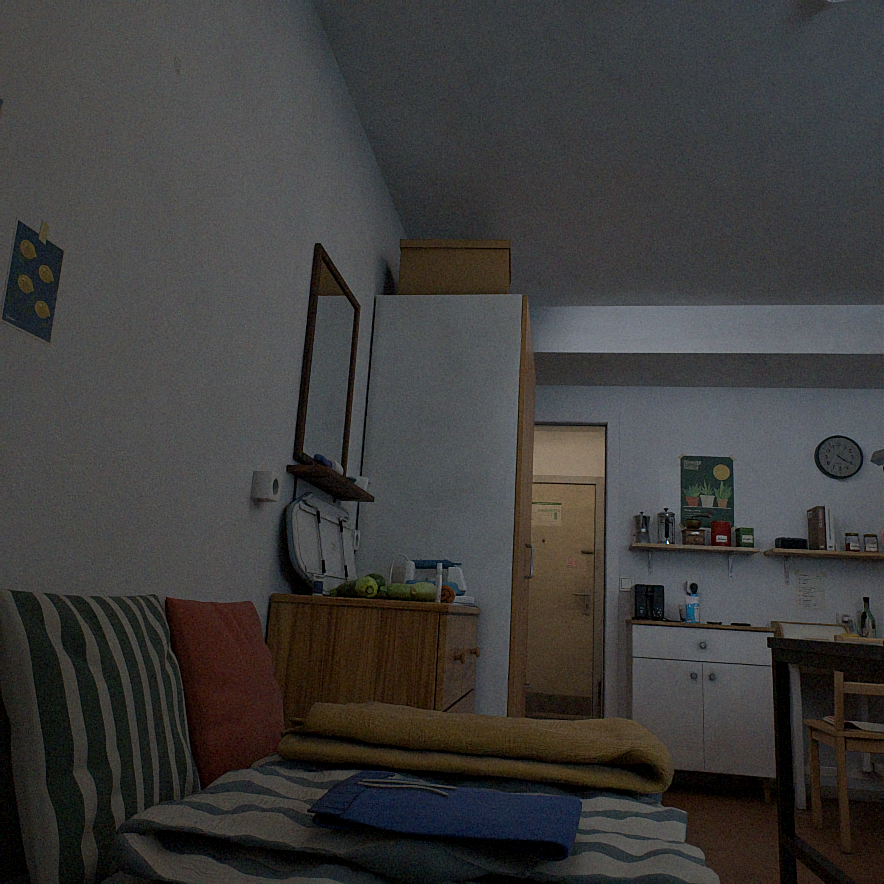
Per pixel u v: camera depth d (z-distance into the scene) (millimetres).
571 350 4143
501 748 1175
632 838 927
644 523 4330
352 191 2628
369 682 1862
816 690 4136
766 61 2312
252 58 1783
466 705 2309
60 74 1115
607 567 4434
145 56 1336
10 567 1037
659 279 3810
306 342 2176
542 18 2197
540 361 4316
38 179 1074
